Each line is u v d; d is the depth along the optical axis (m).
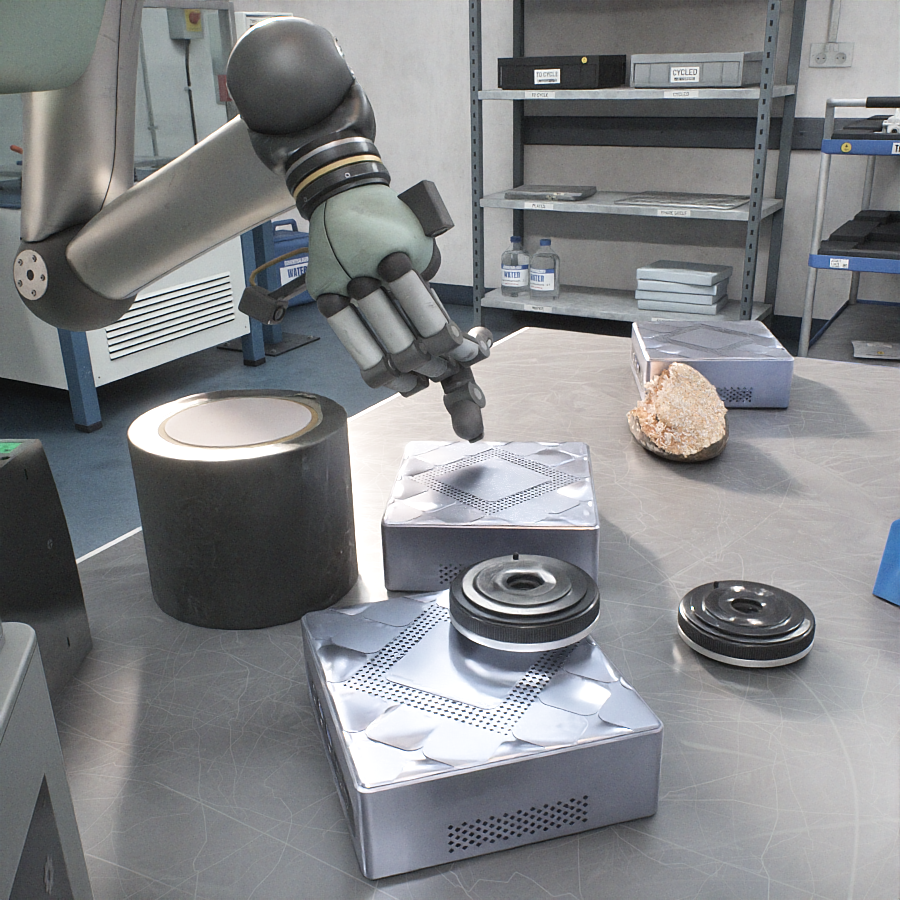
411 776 0.355
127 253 0.781
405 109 4.540
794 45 3.605
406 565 0.555
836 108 3.684
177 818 0.401
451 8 4.265
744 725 0.447
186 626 0.537
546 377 0.931
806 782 0.411
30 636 0.297
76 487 2.828
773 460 0.731
